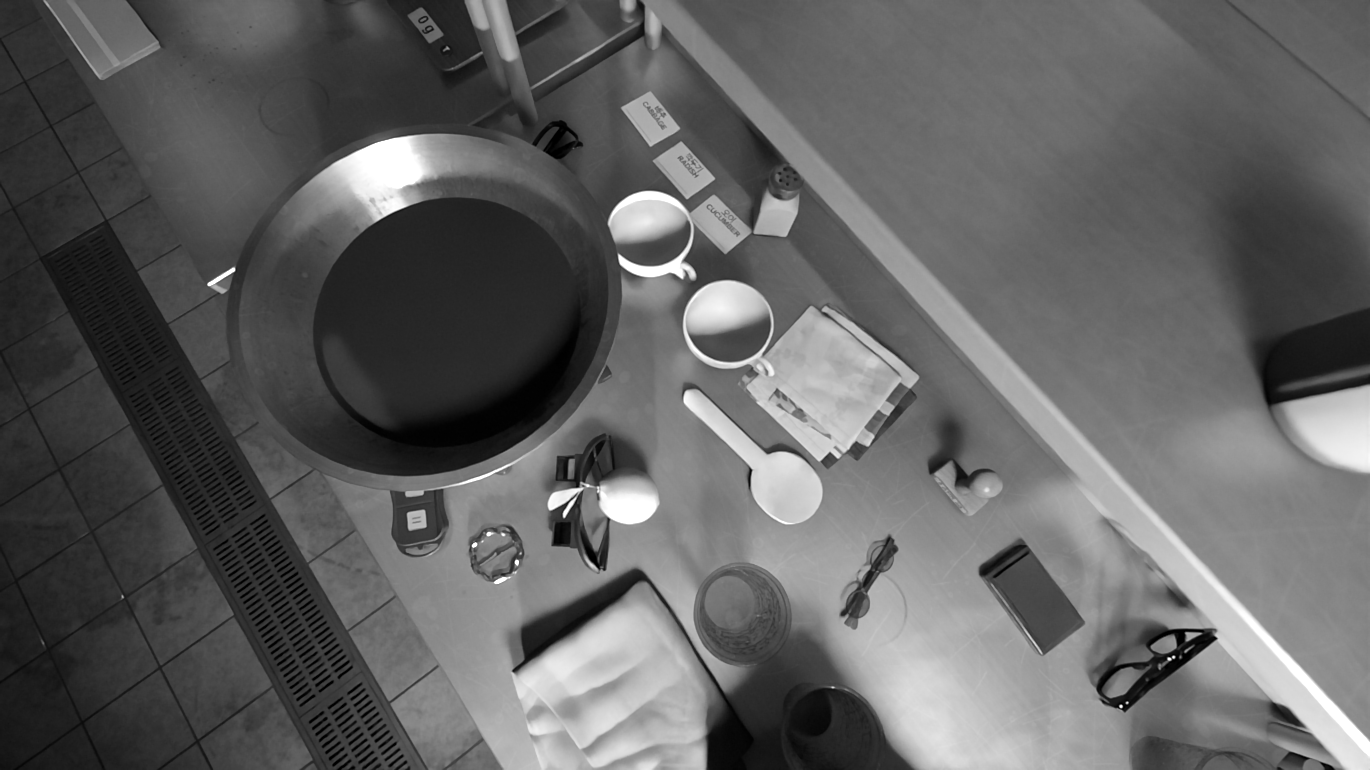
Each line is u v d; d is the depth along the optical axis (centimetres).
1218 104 29.2
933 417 68.2
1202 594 24.6
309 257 63.9
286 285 62.2
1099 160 28.4
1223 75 29.7
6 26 183.6
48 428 152.9
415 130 62.9
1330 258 27.2
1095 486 26.1
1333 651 23.1
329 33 80.8
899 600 63.3
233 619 141.8
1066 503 65.9
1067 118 29.0
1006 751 59.8
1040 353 26.0
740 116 77.4
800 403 67.3
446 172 66.1
